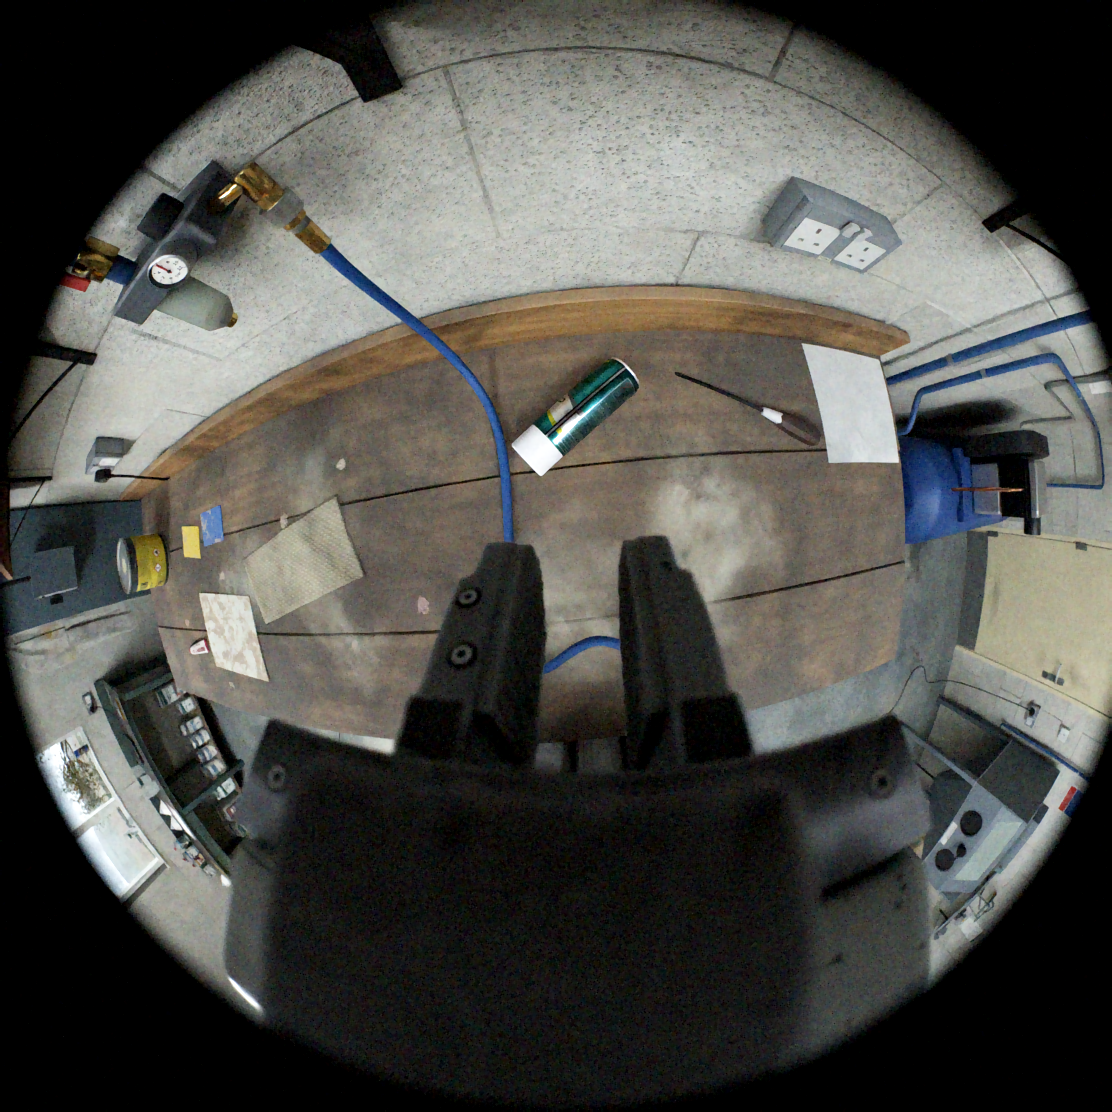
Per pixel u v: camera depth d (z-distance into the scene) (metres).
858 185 0.118
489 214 0.232
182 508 0.522
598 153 0.162
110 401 0.160
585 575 0.513
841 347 0.458
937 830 0.744
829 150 0.092
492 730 0.051
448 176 0.169
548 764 0.794
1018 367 0.202
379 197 0.168
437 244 0.261
